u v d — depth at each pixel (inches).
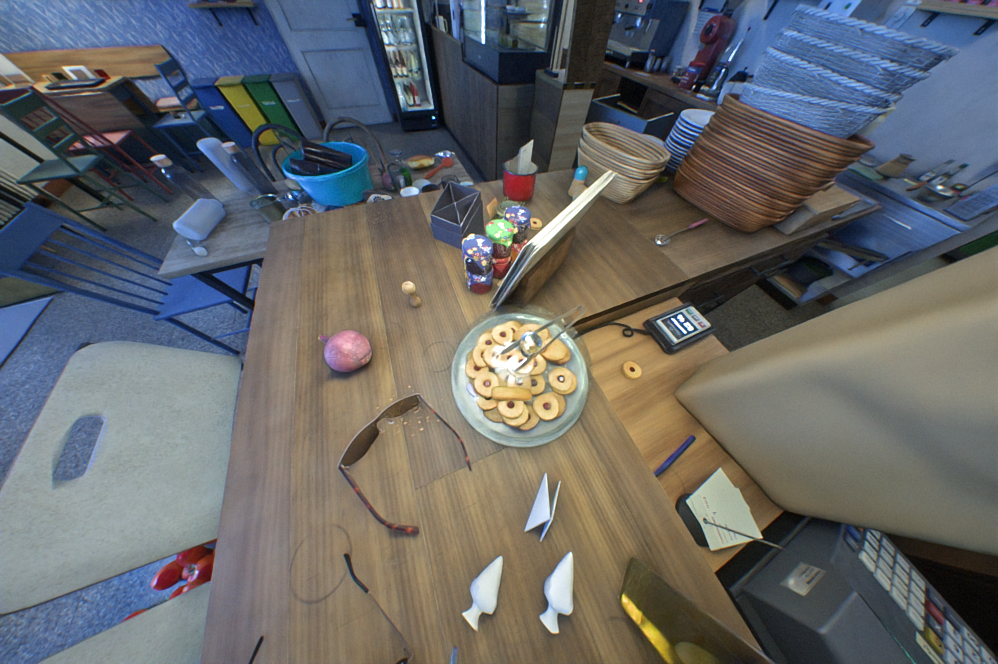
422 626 9.48
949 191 43.42
